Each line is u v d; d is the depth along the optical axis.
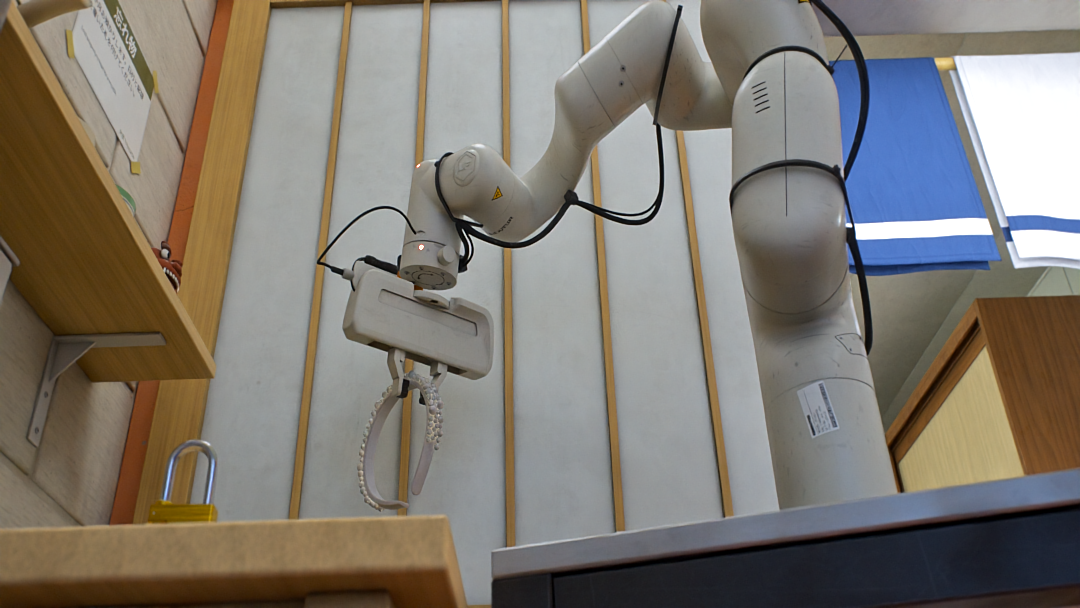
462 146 1.471
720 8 0.929
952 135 1.691
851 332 0.755
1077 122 1.700
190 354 1.112
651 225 1.391
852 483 0.674
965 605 0.464
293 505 1.178
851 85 1.755
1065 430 2.449
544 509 1.179
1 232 0.917
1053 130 1.705
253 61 1.550
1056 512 0.462
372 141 1.479
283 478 1.205
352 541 0.407
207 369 1.141
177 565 0.403
